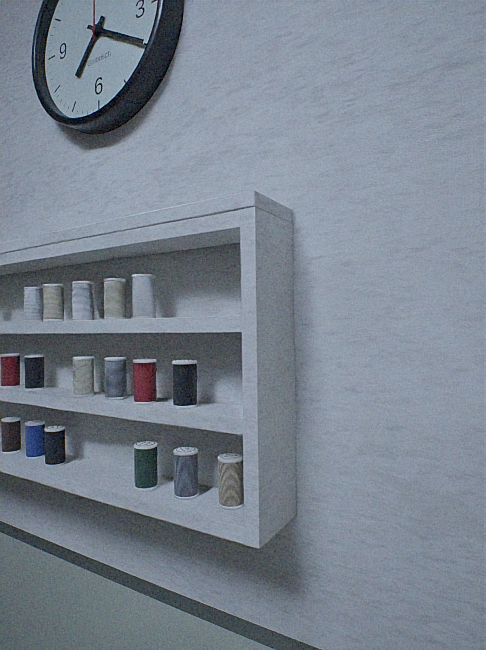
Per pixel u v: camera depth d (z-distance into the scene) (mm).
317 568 495
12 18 829
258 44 540
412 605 440
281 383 480
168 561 612
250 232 440
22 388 713
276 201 480
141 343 625
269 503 452
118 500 539
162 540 618
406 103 447
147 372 547
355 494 473
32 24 793
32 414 763
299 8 510
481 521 409
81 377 615
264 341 449
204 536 579
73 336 704
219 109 570
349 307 478
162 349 604
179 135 606
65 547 733
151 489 547
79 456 695
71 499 724
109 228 548
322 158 495
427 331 435
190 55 596
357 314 473
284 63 521
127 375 639
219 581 566
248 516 439
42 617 767
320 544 493
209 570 575
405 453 446
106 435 662
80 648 712
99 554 688
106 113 629
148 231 514
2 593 835
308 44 504
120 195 666
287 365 494
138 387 547
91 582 697
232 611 555
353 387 475
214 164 574
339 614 481
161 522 619
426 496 435
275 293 472
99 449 671
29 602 787
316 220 498
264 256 452
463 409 418
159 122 625
